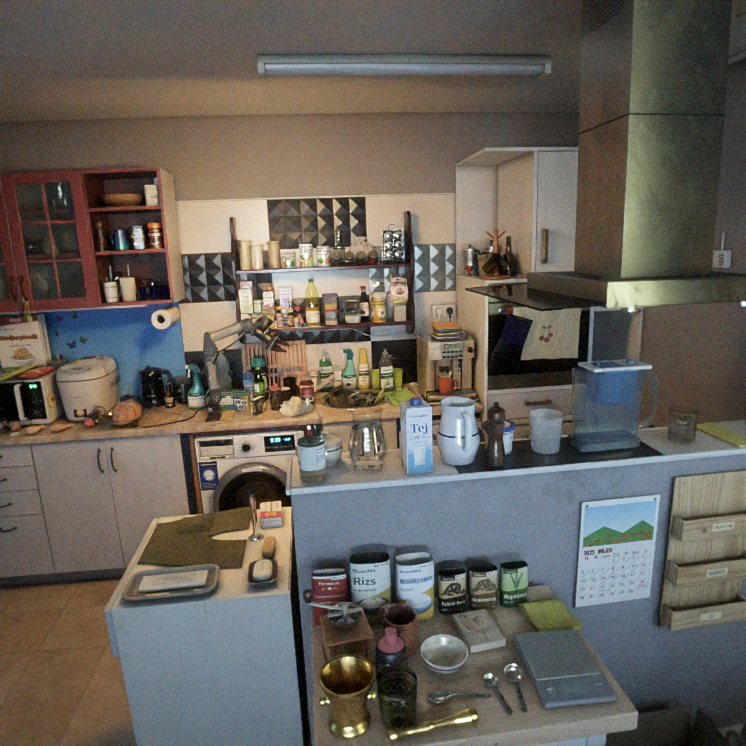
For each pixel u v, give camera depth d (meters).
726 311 2.536
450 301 3.596
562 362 3.325
